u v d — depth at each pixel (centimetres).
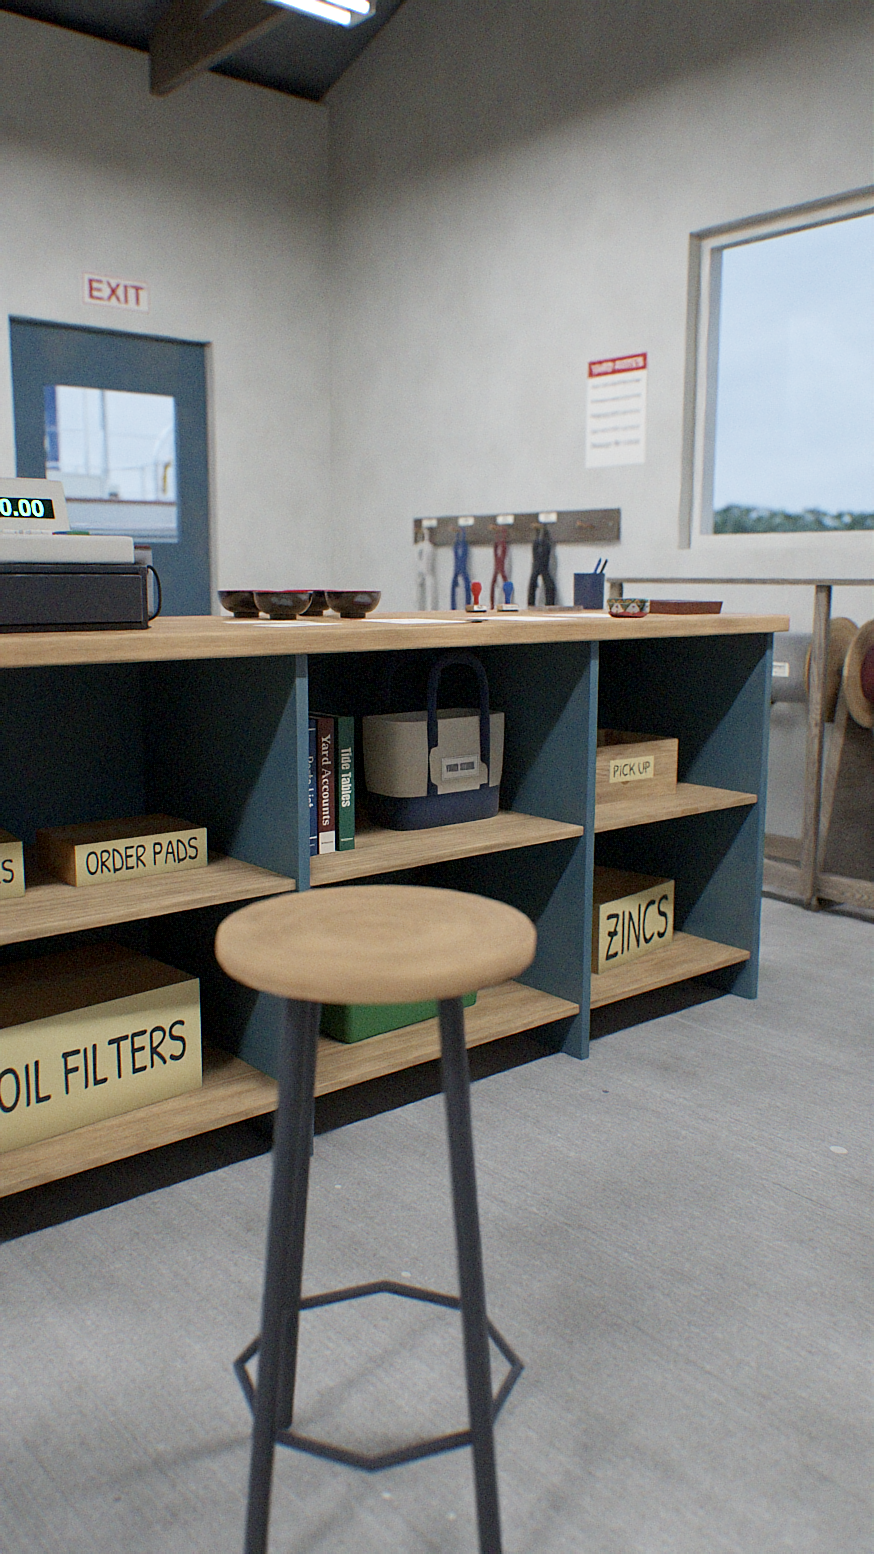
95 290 525.7
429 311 545.3
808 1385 155.7
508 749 267.1
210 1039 237.0
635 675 314.3
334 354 601.9
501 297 510.0
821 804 374.5
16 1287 176.4
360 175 573.0
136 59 525.0
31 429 521.9
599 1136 224.3
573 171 473.5
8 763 230.1
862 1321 169.0
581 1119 231.3
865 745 379.9
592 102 463.1
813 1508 135.2
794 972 317.2
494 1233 191.2
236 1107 207.9
